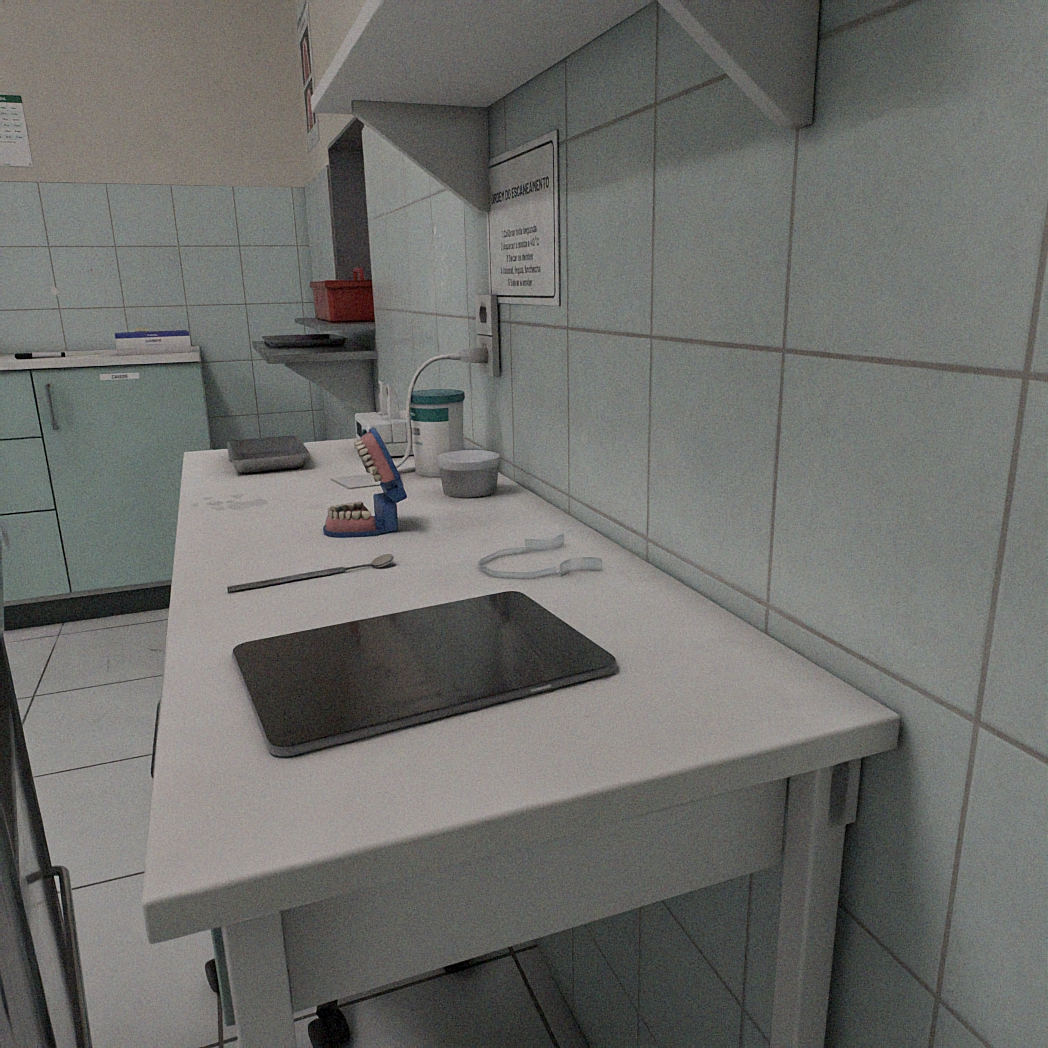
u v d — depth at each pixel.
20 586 2.643
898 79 0.487
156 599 2.867
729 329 0.673
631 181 0.793
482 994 1.291
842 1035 0.643
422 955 0.523
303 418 3.213
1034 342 0.427
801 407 0.602
